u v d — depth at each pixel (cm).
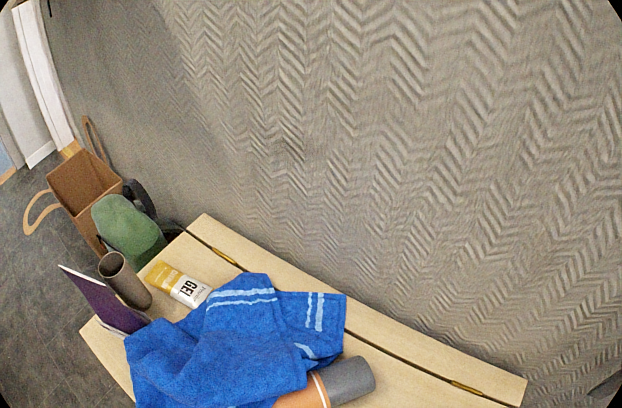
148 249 57.0
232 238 50.4
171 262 46.6
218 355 30.4
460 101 20.3
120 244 55.2
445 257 30.3
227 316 37.0
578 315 22.9
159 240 59.6
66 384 64.0
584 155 15.9
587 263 19.7
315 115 29.1
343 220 36.2
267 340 35.3
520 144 19.1
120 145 66.5
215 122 38.7
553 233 21.0
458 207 25.9
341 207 35.0
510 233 23.9
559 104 15.4
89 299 30.7
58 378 64.6
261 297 40.6
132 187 59.4
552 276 23.1
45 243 102.3
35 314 78.8
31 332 73.4
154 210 62.3
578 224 18.9
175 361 27.6
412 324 41.4
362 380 30.2
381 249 35.4
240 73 30.9
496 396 30.7
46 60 122.4
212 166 45.8
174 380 24.6
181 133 45.4
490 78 17.8
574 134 15.8
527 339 29.5
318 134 30.4
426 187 26.8
